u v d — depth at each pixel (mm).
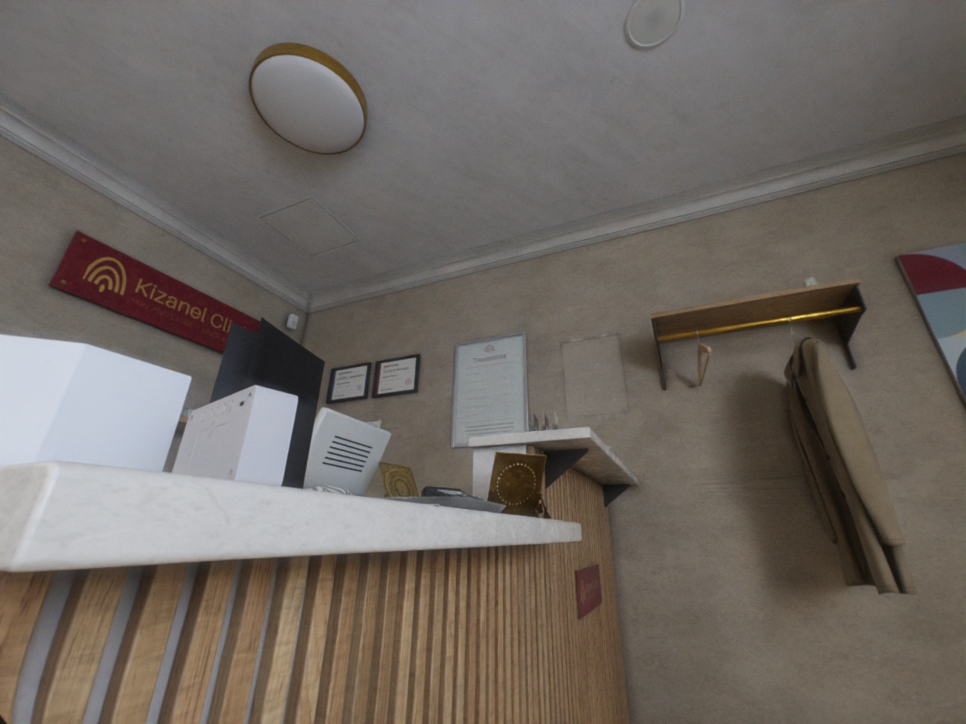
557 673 930
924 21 1490
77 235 1983
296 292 3137
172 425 576
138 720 250
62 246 1956
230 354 399
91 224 2071
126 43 1587
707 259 2141
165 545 184
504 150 2007
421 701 489
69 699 224
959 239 1741
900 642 1391
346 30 1532
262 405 273
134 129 1923
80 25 1532
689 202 2246
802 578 1544
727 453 1787
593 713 1149
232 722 297
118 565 171
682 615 1644
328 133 1828
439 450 2356
